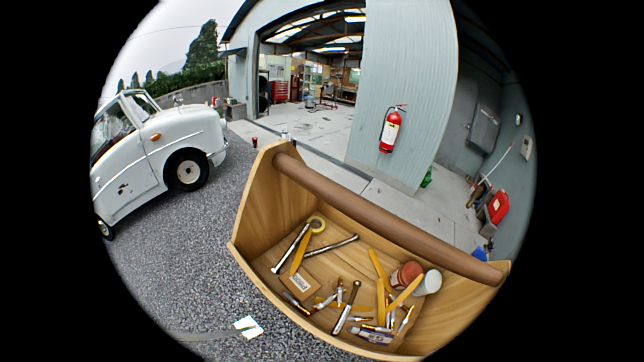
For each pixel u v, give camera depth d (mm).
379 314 136
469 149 1586
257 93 2998
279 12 1378
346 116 4260
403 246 92
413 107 1024
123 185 324
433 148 1016
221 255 687
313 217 343
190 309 241
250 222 194
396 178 1410
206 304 344
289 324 390
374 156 1517
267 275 217
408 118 1100
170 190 1019
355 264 250
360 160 1666
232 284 537
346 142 2423
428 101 893
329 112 4504
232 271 612
